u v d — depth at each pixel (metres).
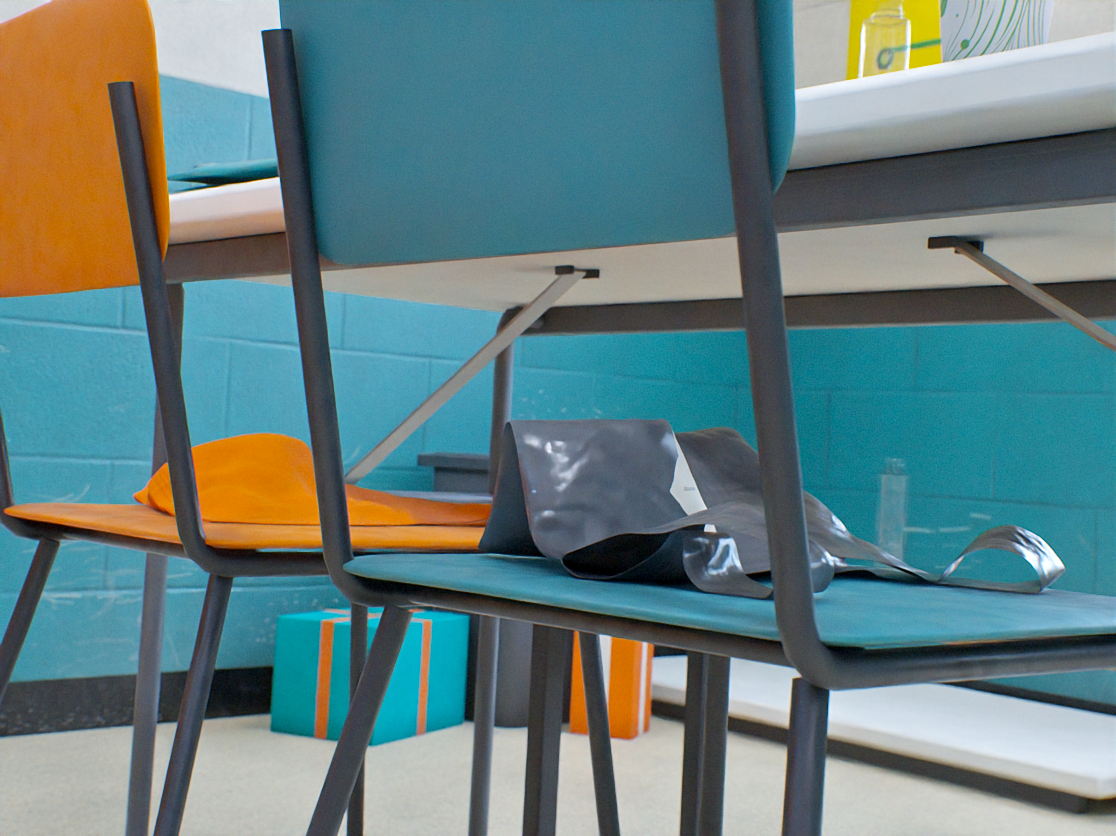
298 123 0.964
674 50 0.759
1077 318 1.225
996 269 1.270
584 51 0.800
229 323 3.060
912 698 3.283
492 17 0.846
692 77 0.753
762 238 0.722
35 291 1.328
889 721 2.971
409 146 0.903
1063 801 2.683
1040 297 1.241
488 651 2.085
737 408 3.940
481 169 0.861
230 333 3.062
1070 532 3.376
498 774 2.672
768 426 0.733
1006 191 0.912
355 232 0.947
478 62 0.856
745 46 0.713
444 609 3.220
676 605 0.812
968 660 0.829
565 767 2.760
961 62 0.903
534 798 1.874
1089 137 0.877
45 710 2.849
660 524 0.993
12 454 2.805
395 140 0.911
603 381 3.662
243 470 1.410
